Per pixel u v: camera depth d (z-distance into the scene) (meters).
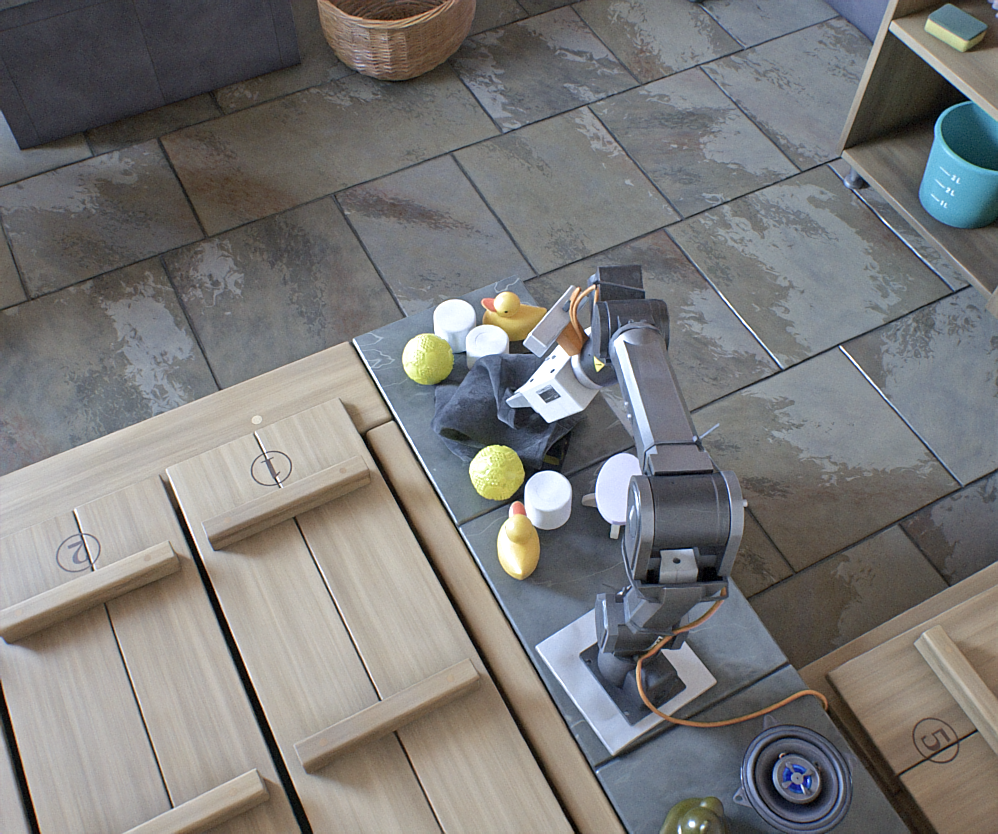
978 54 1.978
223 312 2.161
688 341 2.125
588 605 1.244
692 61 2.619
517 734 1.144
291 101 2.529
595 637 1.213
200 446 1.366
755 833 1.101
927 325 2.151
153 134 2.463
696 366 2.090
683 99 2.537
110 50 2.344
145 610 1.223
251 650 1.197
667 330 1.038
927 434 2.001
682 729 1.162
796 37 2.672
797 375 2.077
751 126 2.485
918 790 1.164
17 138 2.400
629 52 2.638
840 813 1.062
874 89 2.188
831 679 1.236
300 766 1.124
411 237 2.282
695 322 2.152
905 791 1.171
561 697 1.182
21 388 2.053
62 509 1.313
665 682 1.114
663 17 2.717
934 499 1.922
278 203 2.338
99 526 1.284
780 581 1.831
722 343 2.122
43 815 1.095
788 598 1.812
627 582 1.261
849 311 2.170
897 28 2.029
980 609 1.285
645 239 2.282
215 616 1.221
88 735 1.142
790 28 2.695
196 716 1.154
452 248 2.264
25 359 2.092
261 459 1.339
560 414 1.201
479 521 1.306
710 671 1.199
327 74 2.585
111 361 2.090
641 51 2.641
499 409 1.340
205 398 1.409
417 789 1.112
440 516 1.310
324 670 1.184
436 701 1.138
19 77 2.292
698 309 2.172
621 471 1.283
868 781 1.131
